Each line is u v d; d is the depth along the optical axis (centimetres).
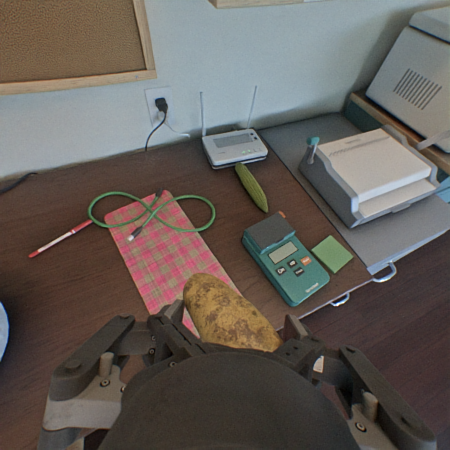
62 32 47.9
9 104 54.2
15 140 60.1
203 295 18.1
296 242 57.0
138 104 65.5
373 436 8.7
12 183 64.3
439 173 77.6
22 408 39.6
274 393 5.4
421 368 113.5
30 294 49.0
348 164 69.7
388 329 121.9
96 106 61.5
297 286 50.8
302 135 89.8
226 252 57.8
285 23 65.5
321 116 98.1
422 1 79.8
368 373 11.3
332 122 96.3
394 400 9.7
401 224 69.4
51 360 43.1
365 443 8.4
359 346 116.3
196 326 17.6
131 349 13.4
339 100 99.2
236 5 31.3
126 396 8.5
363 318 124.0
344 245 61.5
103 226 58.2
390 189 67.8
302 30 69.1
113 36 51.3
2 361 42.7
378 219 69.8
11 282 50.1
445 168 75.0
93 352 10.1
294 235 58.1
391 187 67.6
